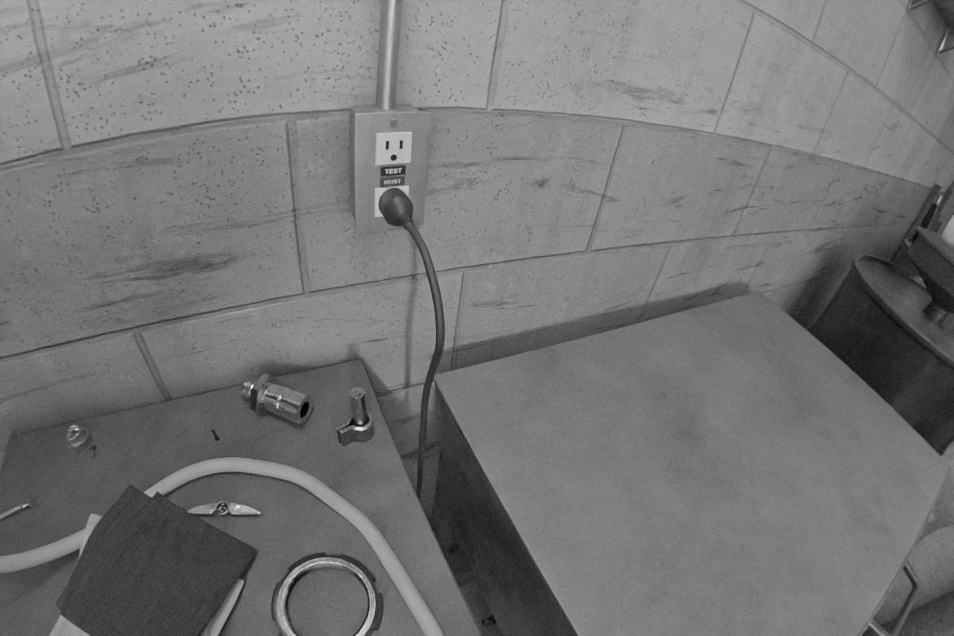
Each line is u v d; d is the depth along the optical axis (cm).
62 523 32.4
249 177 36.3
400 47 34.6
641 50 44.4
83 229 30.9
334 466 44.7
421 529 40.8
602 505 44.4
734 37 47.8
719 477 48.5
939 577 76.9
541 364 60.1
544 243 59.0
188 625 27.7
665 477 47.9
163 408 46.0
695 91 51.8
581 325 76.0
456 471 59.9
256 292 44.4
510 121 44.5
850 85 65.7
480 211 51.0
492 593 57.6
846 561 39.7
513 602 50.6
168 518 35.4
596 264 66.9
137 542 32.2
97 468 38.1
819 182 84.2
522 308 66.0
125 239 33.7
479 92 40.8
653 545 41.1
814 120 67.9
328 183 40.5
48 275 31.3
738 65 51.5
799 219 90.7
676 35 44.6
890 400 80.5
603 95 46.9
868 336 84.8
